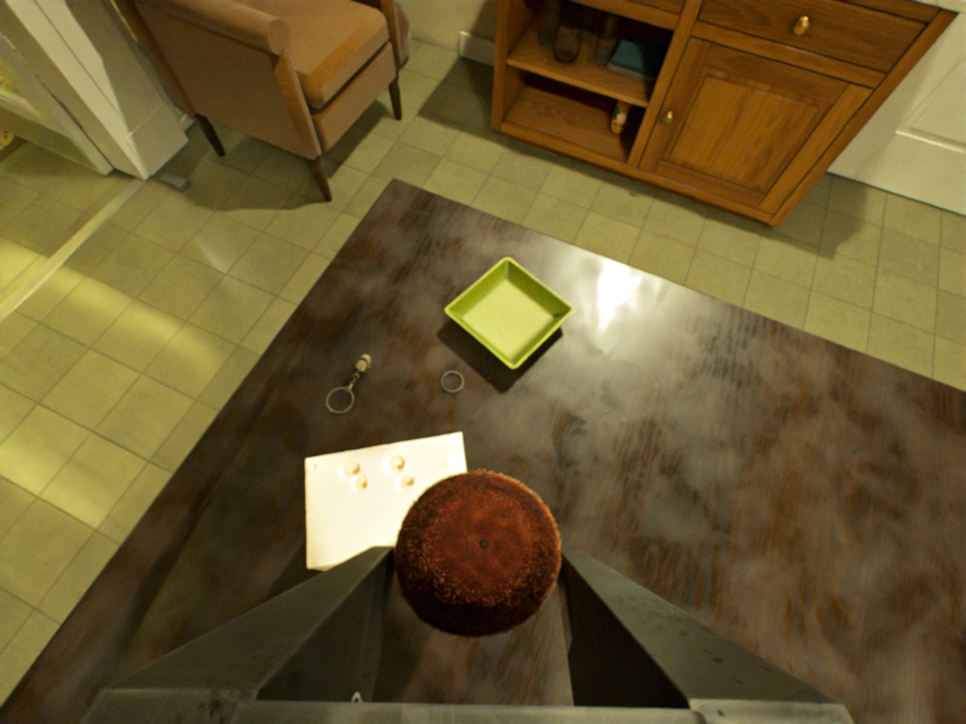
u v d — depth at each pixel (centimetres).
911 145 168.4
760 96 136.7
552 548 13.2
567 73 157.5
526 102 186.3
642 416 42.3
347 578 11.0
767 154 149.3
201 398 141.9
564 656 34.4
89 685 32.9
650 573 36.9
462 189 179.6
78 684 32.9
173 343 149.3
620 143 178.0
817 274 167.3
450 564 12.1
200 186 176.8
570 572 13.2
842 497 39.7
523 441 41.0
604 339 45.5
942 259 171.6
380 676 33.6
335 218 172.1
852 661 34.7
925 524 39.0
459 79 206.3
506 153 188.2
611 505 38.9
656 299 47.5
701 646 7.5
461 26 202.9
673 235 173.0
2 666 112.5
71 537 124.8
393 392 42.6
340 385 42.8
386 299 46.7
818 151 142.1
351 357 44.0
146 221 169.3
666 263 167.5
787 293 163.5
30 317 151.9
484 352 44.5
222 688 5.8
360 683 11.0
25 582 120.1
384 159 185.1
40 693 32.6
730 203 168.5
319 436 40.7
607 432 41.6
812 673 34.3
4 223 167.3
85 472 132.0
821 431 42.1
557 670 34.0
